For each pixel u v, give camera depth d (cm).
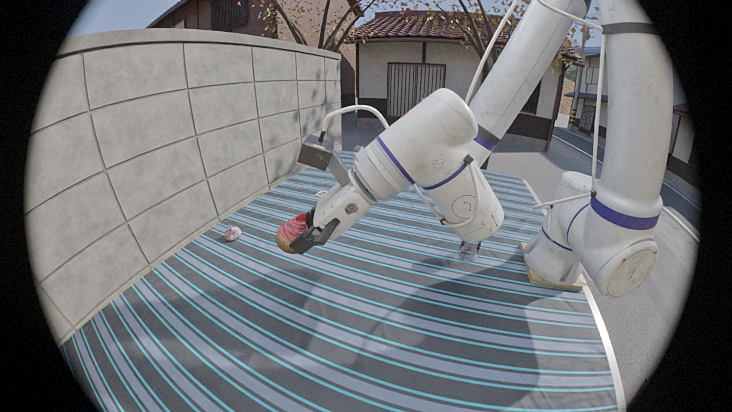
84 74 33.1
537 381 30.2
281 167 142.1
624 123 22.3
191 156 80.8
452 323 45.7
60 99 27.7
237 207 111.3
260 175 124.7
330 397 32.2
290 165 151.0
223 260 62.8
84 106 36.3
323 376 35.8
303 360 38.4
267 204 94.8
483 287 54.4
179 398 26.5
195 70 72.2
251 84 103.5
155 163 65.8
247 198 117.9
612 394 20.8
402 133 32.2
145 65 52.2
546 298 48.1
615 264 26.6
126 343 32.4
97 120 41.8
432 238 74.3
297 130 151.1
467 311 48.2
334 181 116.6
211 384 30.9
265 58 107.3
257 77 106.0
